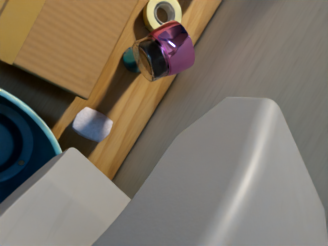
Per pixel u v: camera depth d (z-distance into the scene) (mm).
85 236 116
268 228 52
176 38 252
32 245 97
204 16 424
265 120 66
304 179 81
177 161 63
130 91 397
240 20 347
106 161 401
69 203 113
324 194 149
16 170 352
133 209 55
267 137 61
